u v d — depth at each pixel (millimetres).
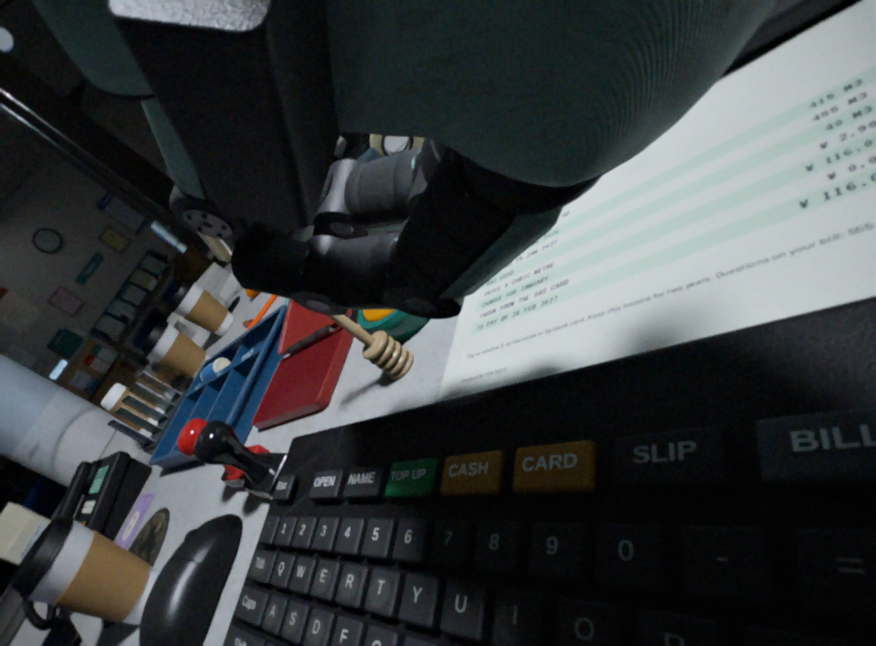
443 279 119
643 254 195
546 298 228
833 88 169
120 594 396
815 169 157
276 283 169
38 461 1150
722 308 157
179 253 6397
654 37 52
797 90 180
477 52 55
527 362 215
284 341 480
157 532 517
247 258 169
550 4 50
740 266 160
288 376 432
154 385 730
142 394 722
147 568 423
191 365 775
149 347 749
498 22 52
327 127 62
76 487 760
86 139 1213
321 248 165
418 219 112
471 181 87
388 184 153
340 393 351
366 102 61
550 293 227
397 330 309
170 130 114
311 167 59
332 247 160
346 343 379
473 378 238
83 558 387
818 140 162
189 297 814
